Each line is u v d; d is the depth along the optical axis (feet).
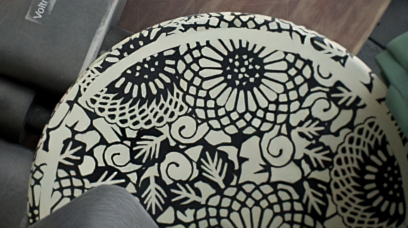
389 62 0.443
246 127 0.453
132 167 0.464
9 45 0.903
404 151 0.438
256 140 0.452
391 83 0.421
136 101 0.463
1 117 0.902
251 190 0.453
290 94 0.449
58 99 0.926
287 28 0.449
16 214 0.867
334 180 0.445
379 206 0.441
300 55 0.448
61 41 0.906
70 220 0.195
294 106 0.449
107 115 0.466
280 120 0.450
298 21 1.060
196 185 0.458
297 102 0.448
